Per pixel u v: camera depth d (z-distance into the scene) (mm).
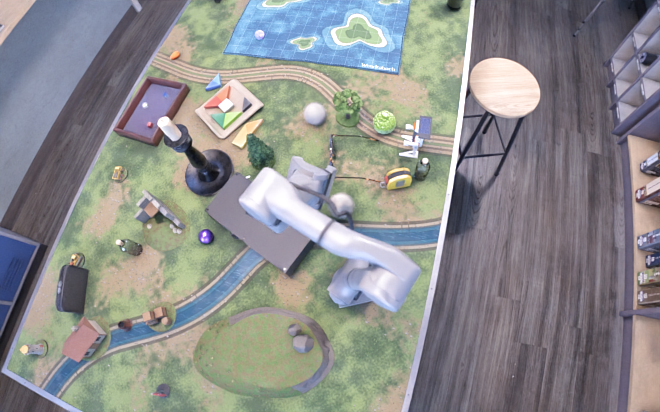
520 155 2014
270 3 1360
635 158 1815
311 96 1171
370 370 858
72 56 2274
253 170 1086
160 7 2758
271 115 1155
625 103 1987
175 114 1187
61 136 2338
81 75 2400
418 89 1152
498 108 1382
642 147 1837
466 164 2017
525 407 1529
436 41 1226
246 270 975
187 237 1022
